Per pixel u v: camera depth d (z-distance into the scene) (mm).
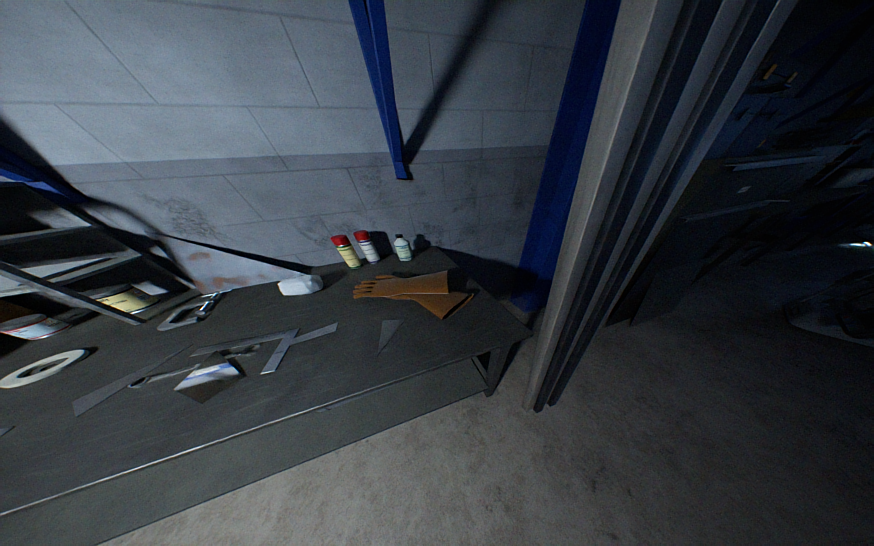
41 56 404
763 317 1386
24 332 547
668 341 1260
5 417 362
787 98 672
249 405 350
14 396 401
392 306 594
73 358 475
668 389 998
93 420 346
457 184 889
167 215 637
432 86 634
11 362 490
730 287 1724
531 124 816
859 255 2066
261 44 479
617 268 420
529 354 1243
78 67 425
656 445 806
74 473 279
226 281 758
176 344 508
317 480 781
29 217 545
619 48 205
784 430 821
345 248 786
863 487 670
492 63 643
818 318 1191
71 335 574
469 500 705
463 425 917
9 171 454
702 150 302
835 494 661
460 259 1235
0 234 534
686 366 1101
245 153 598
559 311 451
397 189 818
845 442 775
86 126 477
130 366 452
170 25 426
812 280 1733
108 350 505
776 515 631
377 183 777
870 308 1014
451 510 687
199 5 422
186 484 648
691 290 1723
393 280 661
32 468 288
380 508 703
